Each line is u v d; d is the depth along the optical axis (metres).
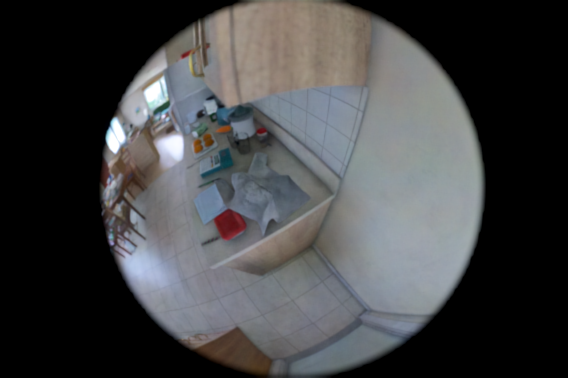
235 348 0.457
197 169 0.734
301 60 0.163
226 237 0.463
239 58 0.118
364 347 0.389
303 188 0.653
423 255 0.300
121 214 0.817
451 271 0.158
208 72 0.209
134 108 2.230
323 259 1.279
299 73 0.181
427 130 0.193
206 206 0.575
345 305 0.984
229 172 0.712
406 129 0.247
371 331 0.563
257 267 0.857
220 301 0.983
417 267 0.331
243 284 1.132
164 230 1.373
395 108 0.243
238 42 0.097
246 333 0.780
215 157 0.726
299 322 0.903
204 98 1.134
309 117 0.535
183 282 1.023
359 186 0.500
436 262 0.238
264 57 0.134
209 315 0.844
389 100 0.244
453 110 0.097
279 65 0.155
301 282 1.164
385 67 0.189
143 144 1.647
